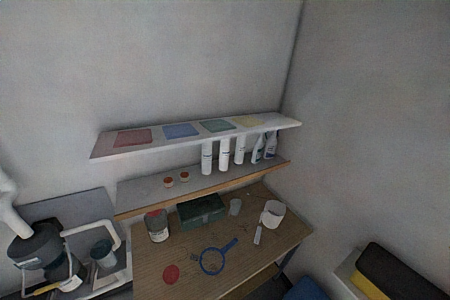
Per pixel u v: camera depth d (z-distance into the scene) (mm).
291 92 1067
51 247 638
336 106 822
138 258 843
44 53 490
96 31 530
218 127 795
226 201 1279
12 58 457
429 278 580
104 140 624
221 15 701
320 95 890
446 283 539
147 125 783
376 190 715
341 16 713
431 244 566
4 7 404
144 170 890
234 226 1074
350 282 682
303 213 1146
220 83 865
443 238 535
